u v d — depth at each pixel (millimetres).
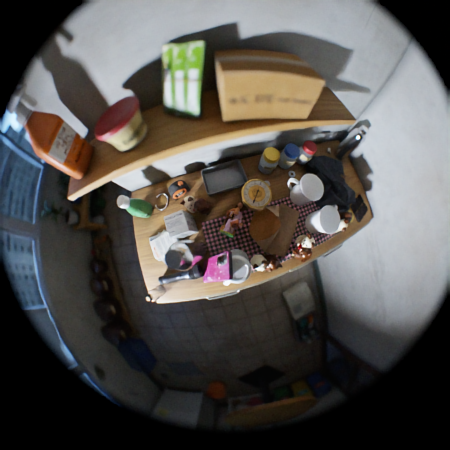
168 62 139
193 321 993
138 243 444
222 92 149
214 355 840
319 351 755
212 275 352
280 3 73
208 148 431
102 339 486
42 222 456
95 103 151
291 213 460
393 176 322
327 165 534
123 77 142
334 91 280
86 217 965
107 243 1148
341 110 228
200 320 1000
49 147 85
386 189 371
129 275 1115
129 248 1209
